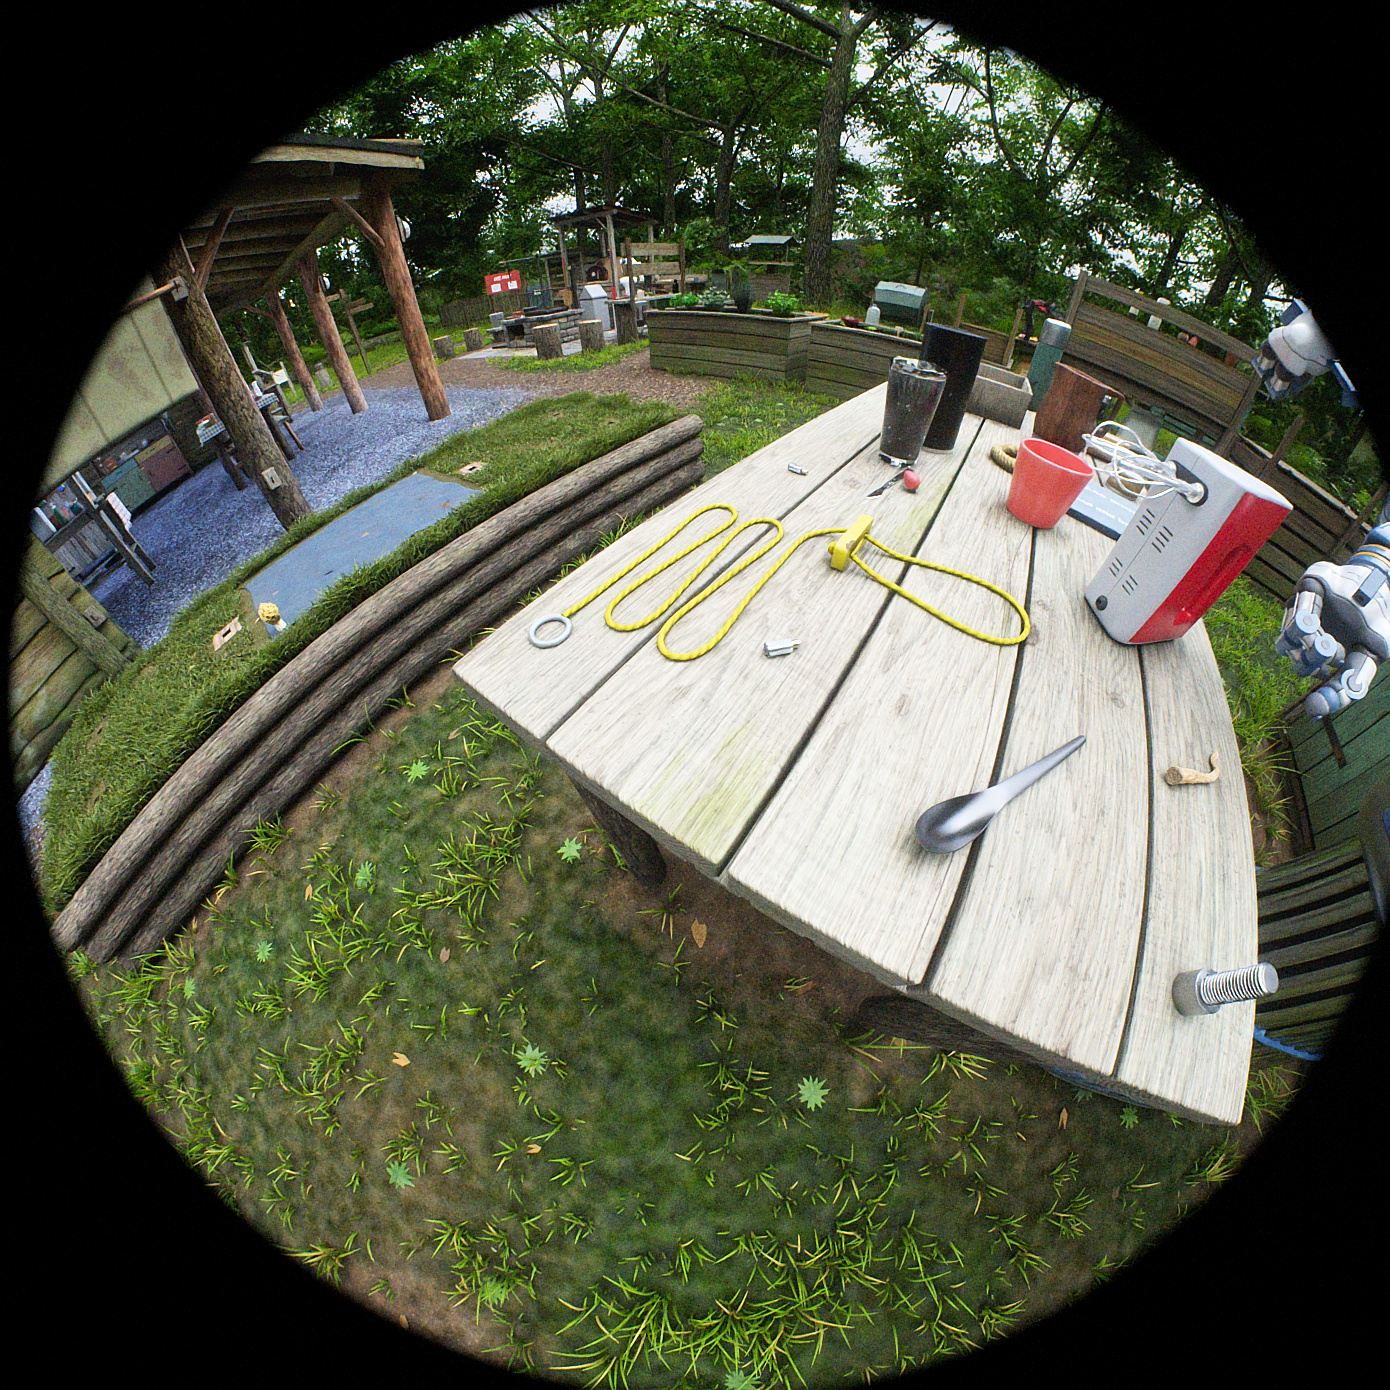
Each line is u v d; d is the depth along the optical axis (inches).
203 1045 20.10
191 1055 19.56
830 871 9.22
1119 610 13.28
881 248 519.08
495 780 41.75
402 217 408.26
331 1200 15.83
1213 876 8.03
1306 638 7.26
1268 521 8.41
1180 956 6.95
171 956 24.21
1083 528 19.81
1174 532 10.28
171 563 82.61
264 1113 18.82
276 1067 21.76
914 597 14.76
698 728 11.60
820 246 266.49
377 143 47.90
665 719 11.77
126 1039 17.40
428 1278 13.65
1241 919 7.09
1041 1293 11.90
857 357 111.82
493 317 248.17
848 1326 12.08
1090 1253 13.00
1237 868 8.01
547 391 137.11
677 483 74.74
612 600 14.54
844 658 13.17
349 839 36.68
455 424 120.12
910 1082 25.21
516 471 55.59
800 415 111.25
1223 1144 14.54
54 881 14.77
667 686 12.48
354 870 34.73
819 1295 14.92
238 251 74.20
